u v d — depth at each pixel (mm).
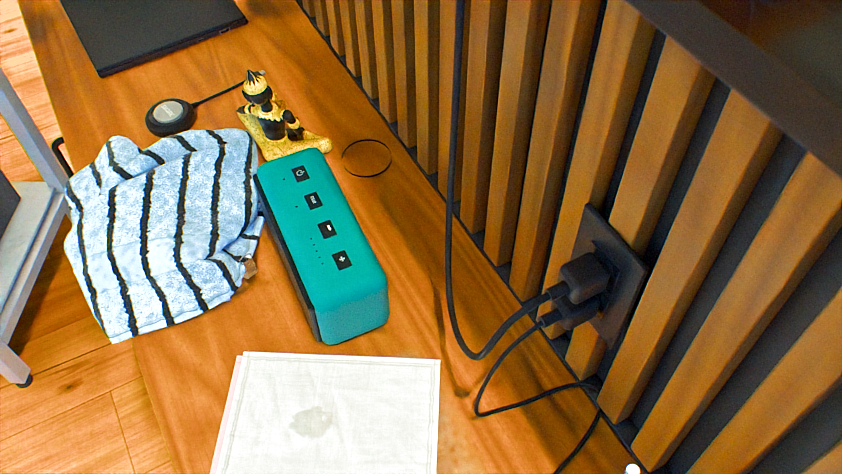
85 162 864
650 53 436
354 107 913
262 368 690
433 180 835
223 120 904
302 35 1004
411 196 821
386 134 883
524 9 506
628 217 492
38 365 1315
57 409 1262
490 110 642
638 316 532
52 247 1479
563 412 660
